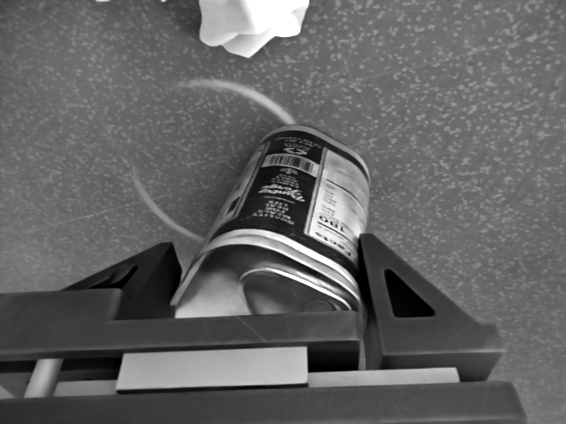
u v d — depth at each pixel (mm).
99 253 268
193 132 204
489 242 208
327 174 166
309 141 178
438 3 153
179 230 242
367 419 82
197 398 87
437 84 170
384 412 83
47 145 225
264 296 139
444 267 223
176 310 153
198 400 87
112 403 87
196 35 177
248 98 188
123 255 265
